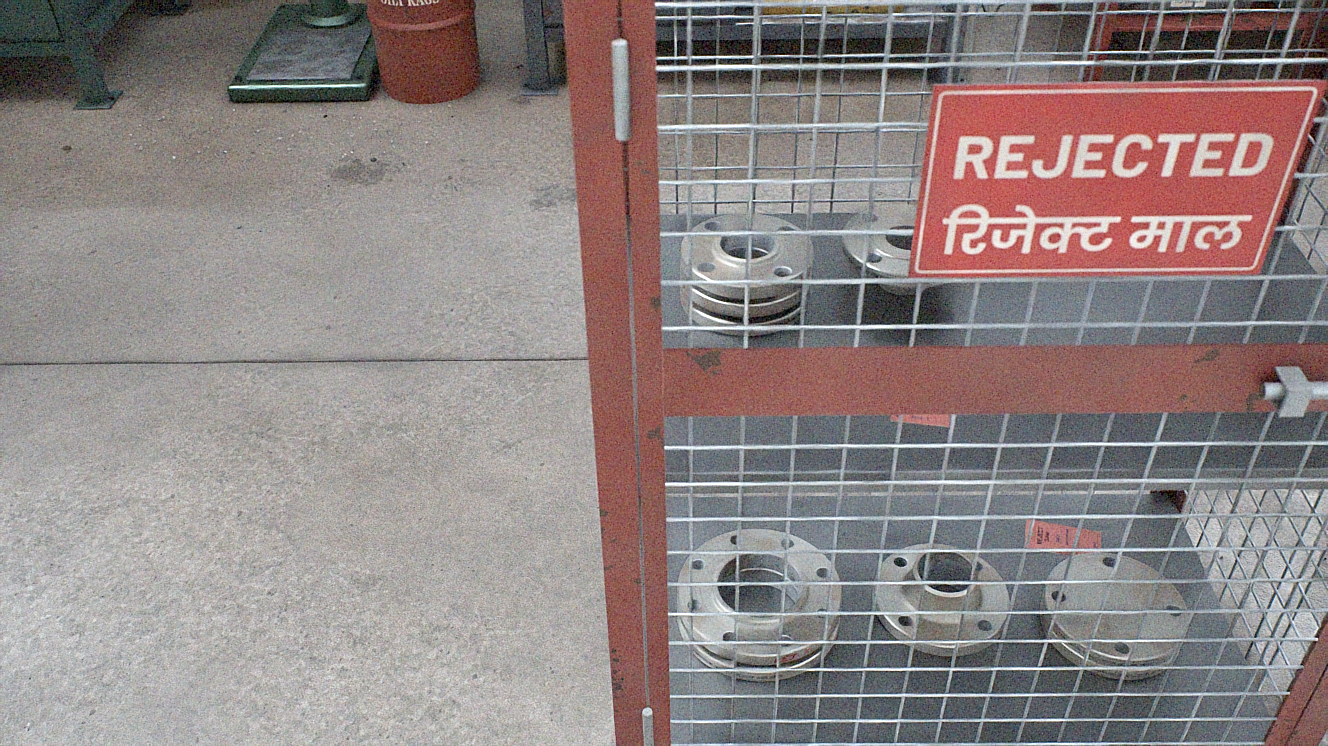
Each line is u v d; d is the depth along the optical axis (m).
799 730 1.573
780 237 1.403
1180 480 1.197
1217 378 1.115
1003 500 1.888
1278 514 1.227
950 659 1.656
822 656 1.381
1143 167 0.973
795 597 1.726
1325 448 1.217
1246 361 1.102
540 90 3.295
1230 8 0.895
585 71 0.926
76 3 3.132
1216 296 1.419
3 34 3.149
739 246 1.422
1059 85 0.928
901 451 1.223
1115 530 1.835
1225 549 1.259
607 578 1.294
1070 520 1.853
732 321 1.364
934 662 1.653
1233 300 1.412
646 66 0.923
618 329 1.083
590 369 1.112
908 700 1.606
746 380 1.119
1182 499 1.871
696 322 1.395
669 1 3.135
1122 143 0.960
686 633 1.668
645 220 1.010
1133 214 1.001
